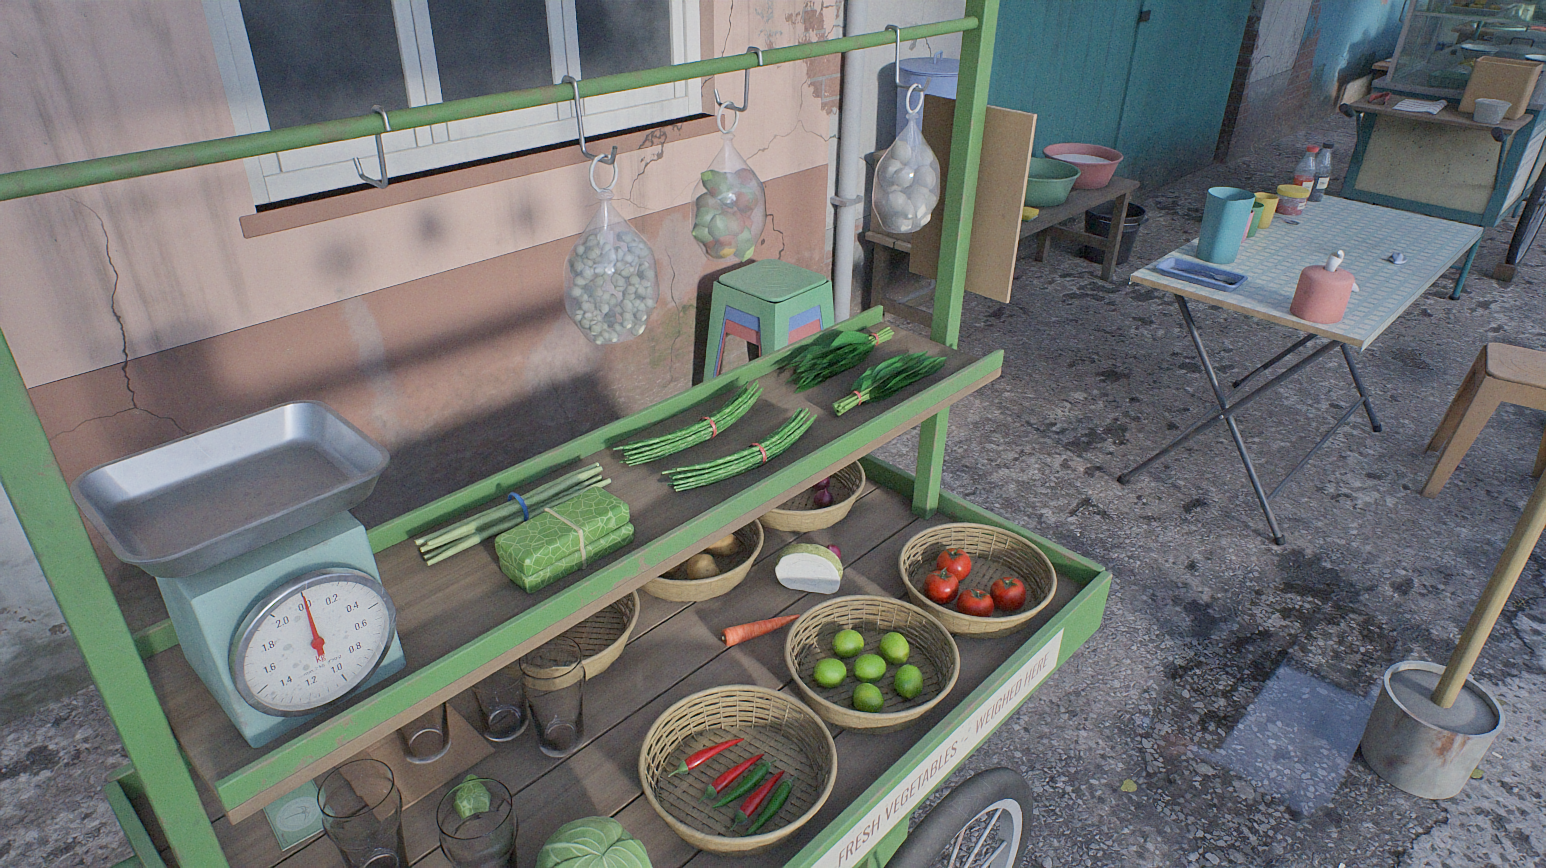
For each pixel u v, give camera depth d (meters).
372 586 0.916
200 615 0.841
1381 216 3.193
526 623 1.023
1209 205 2.745
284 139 0.792
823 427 1.425
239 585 0.857
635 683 1.487
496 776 1.334
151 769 0.899
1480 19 4.042
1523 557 1.855
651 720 1.425
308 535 0.911
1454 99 4.175
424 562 1.142
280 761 0.863
